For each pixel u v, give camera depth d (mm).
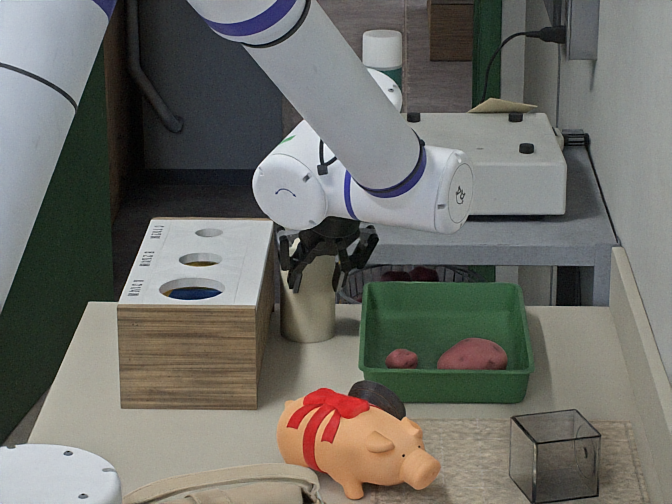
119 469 2276
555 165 2858
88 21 1815
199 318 2399
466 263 2806
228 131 6346
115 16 6053
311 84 1999
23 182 1764
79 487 1585
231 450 2325
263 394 2485
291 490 1903
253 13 1852
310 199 2296
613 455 2298
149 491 1813
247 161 6376
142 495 1812
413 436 2181
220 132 6348
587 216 2919
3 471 1614
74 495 1571
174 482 1819
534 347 2635
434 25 8022
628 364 2542
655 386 2278
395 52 3164
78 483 1592
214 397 2432
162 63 6281
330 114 2055
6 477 1603
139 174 6540
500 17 4995
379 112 2105
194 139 6359
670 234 2297
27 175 1767
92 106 4995
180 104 6323
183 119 6338
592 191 3039
